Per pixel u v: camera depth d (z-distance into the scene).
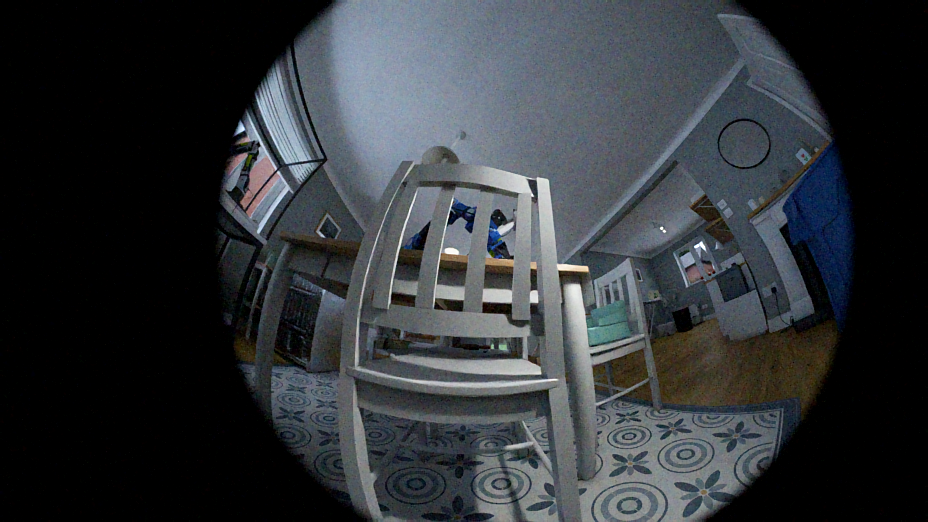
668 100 1.067
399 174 0.300
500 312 1.035
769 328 0.465
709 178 1.149
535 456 0.349
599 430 0.476
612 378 0.865
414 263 0.404
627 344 0.654
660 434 0.306
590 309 3.020
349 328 0.158
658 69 0.809
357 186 1.626
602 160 1.867
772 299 0.505
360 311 0.182
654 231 3.401
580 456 0.259
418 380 0.175
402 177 0.300
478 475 0.225
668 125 1.328
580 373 0.394
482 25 0.570
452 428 0.505
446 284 0.422
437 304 0.506
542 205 0.388
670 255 3.939
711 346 1.001
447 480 0.172
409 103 1.012
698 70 0.650
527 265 0.315
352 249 0.309
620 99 1.177
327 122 0.716
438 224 0.289
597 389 1.040
